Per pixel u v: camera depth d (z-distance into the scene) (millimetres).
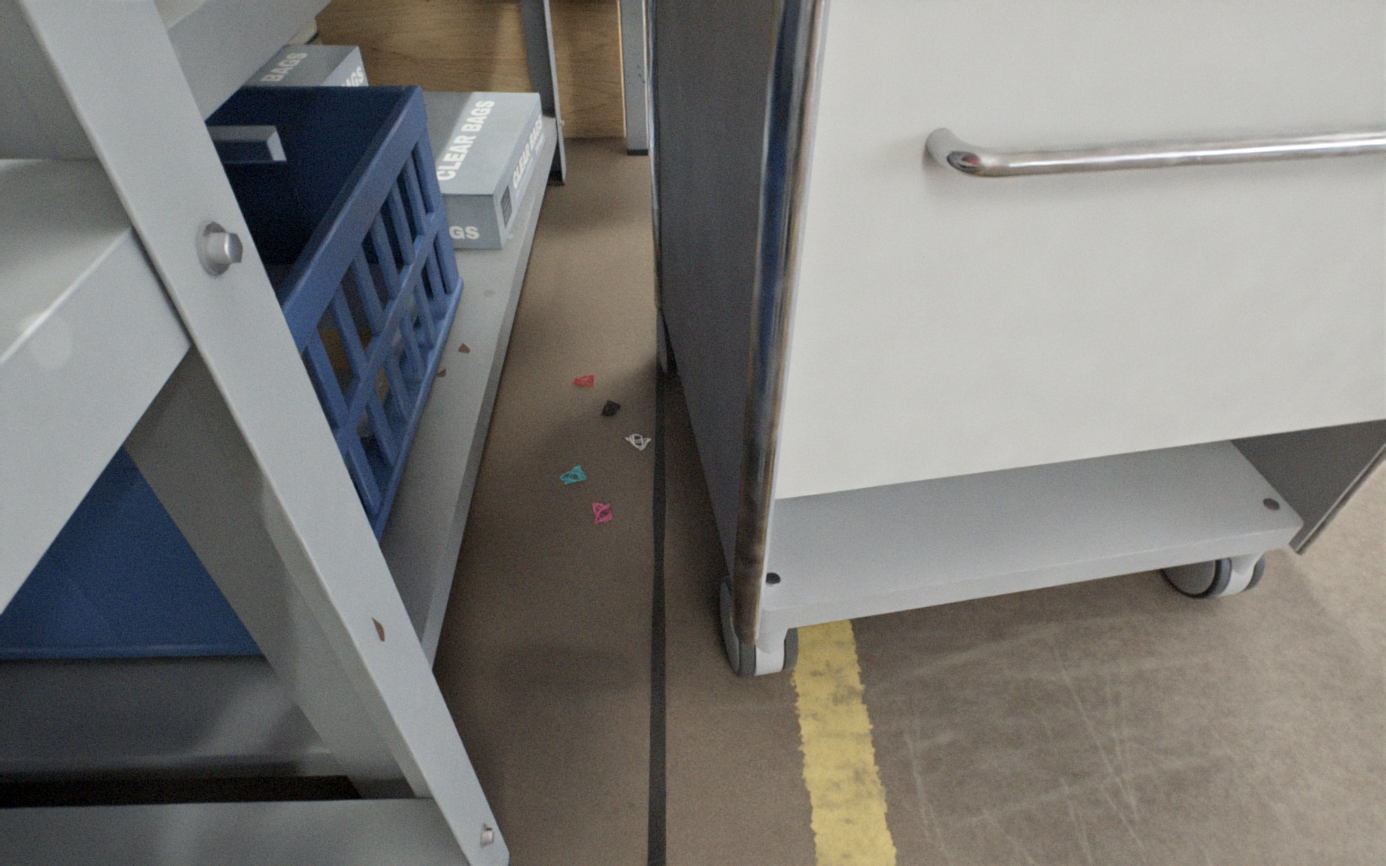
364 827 415
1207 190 340
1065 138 311
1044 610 639
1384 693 589
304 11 343
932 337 369
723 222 433
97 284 150
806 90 272
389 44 1168
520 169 904
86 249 153
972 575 522
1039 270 354
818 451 408
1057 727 567
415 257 630
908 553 535
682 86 515
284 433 216
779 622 512
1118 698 584
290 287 425
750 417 391
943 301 356
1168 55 294
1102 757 551
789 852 503
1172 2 281
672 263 667
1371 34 304
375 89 631
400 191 691
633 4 1083
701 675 593
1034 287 360
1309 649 616
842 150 297
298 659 371
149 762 445
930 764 546
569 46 1180
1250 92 311
